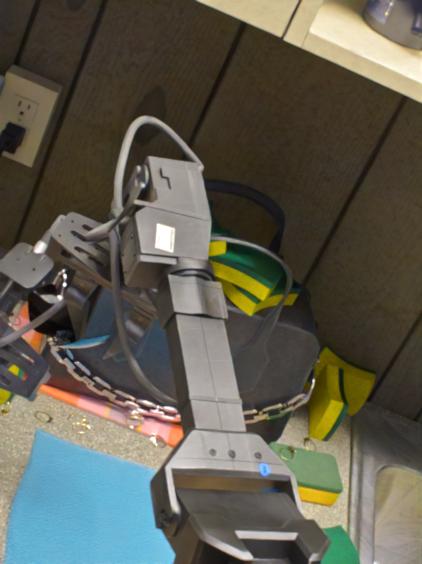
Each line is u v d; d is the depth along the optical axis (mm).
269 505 739
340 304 1533
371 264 1494
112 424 1349
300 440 1469
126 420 1347
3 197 1519
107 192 1493
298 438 1470
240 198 1471
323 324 1553
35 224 1534
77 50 1395
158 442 1355
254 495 746
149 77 1401
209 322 824
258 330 1312
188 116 1421
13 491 1196
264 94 1391
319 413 1472
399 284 1504
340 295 1525
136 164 1466
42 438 1276
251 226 1490
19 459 1239
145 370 1340
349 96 1377
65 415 1328
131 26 1369
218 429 767
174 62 1386
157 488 730
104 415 1355
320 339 1567
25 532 1151
